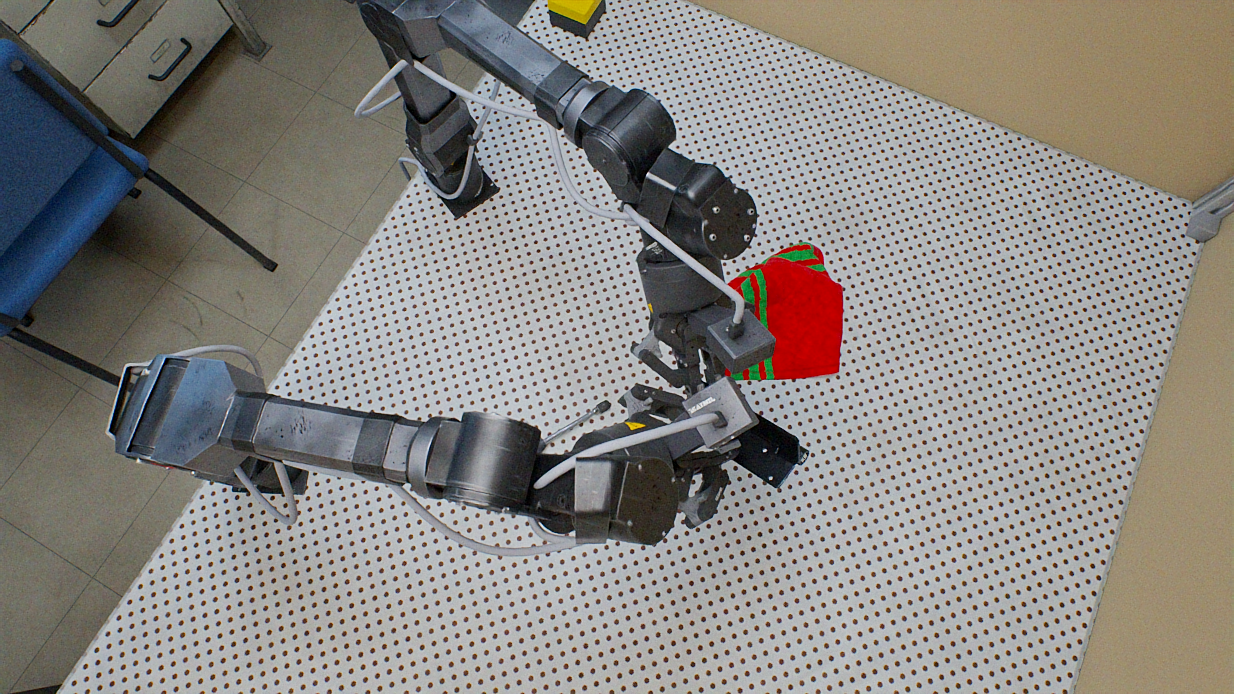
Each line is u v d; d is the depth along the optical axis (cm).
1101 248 102.9
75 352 180.9
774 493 92.5
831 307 97.9
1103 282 101.3
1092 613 87.5
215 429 51.5
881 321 99.8
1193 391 89.7
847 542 90.5
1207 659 68.7
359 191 194.6
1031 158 107.7
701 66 113.7
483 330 100.0
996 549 90.0
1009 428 94.8
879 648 86.6
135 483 170.3
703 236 55.4
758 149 108.7
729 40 115.2
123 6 166.2
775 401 96.3
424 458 46.3
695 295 62.9
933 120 110.0
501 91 112.6
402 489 51.2
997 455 93.7
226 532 91.7
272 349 180.6
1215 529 75.5
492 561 90.2
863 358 98.1
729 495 92.5
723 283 55.4
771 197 106.1
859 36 107.6
